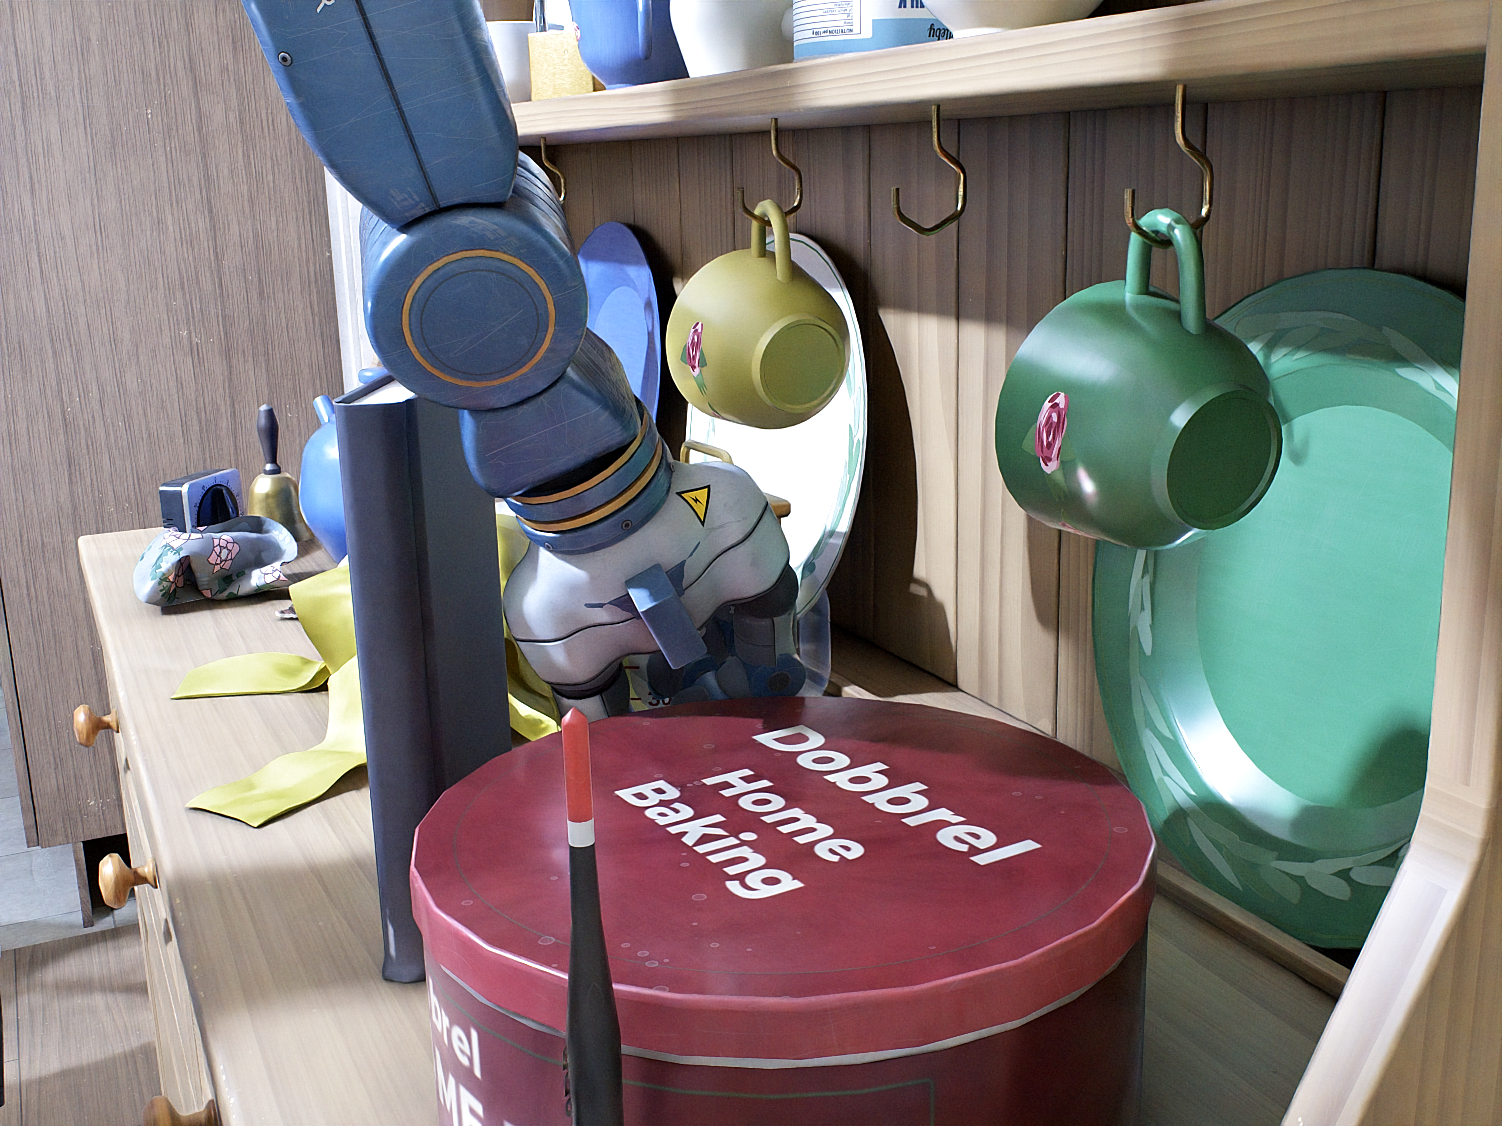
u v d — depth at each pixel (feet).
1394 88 1.838
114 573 4.098
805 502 3.348
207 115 7.888
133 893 8.872
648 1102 1.315
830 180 3.222
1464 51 1.170
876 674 3.131
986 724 1.864
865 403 3.018
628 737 1.853
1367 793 1.984
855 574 3.344
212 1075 1.901
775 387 2.370
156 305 7.972
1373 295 1.931
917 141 2.905
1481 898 1.235
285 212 8.142
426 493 1.905
